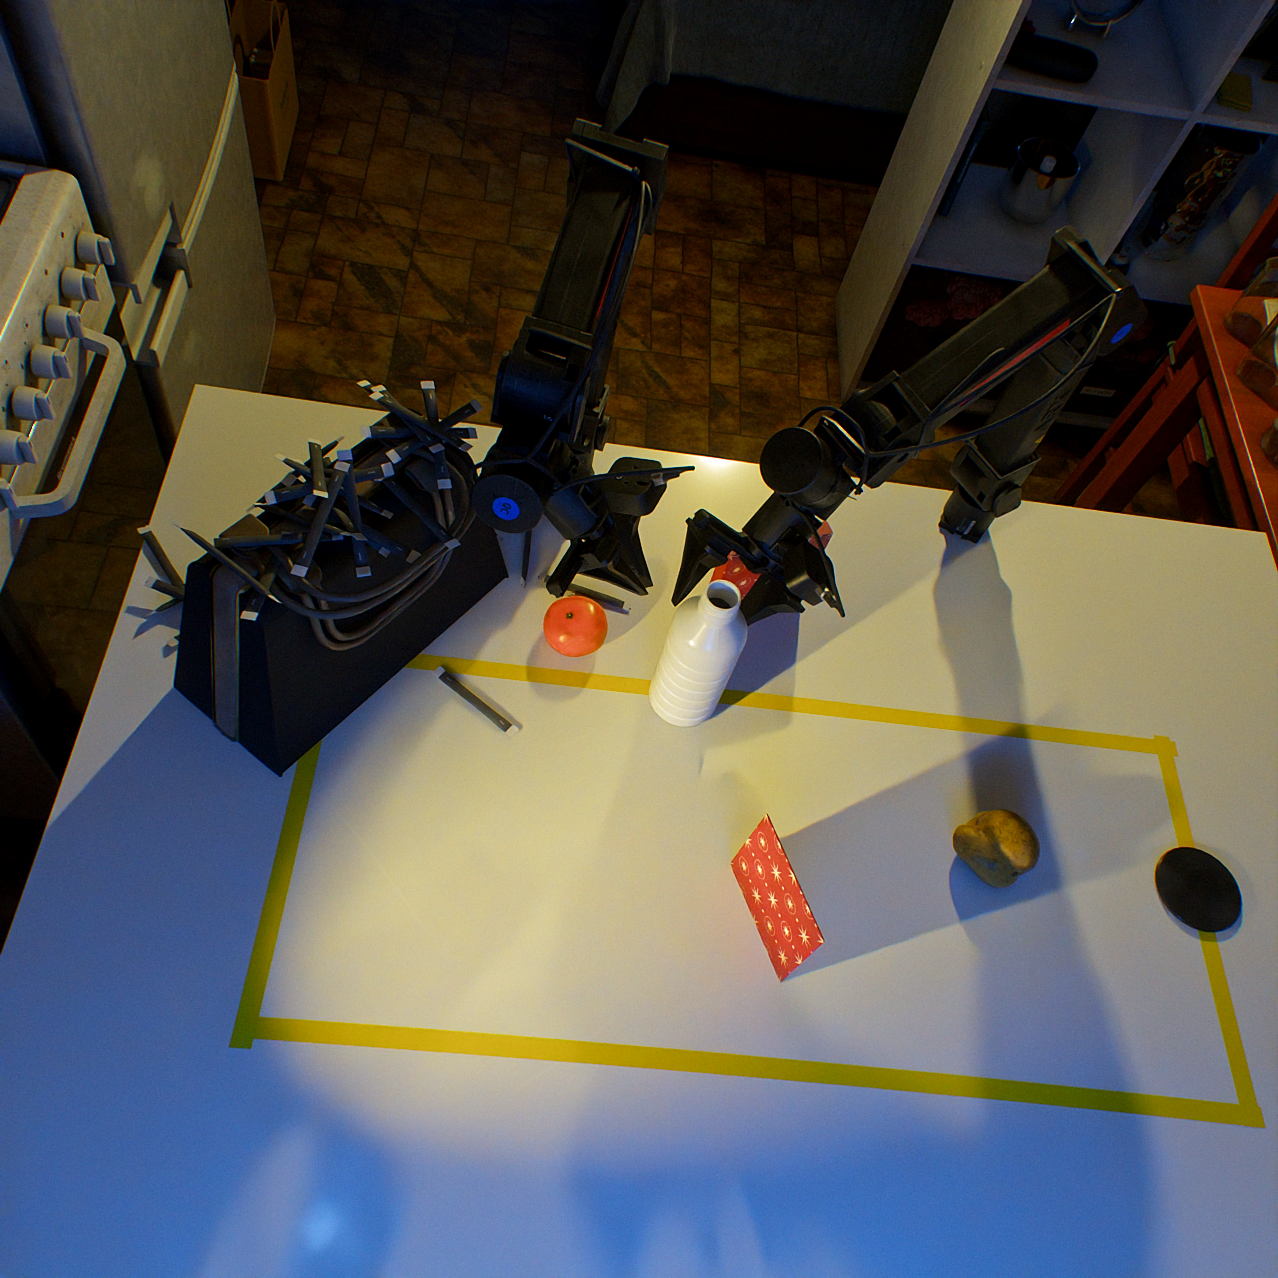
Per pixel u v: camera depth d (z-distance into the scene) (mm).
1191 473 2067
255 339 2171
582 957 1084
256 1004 1016
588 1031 1050
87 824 1072
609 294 1150
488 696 1209
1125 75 2032
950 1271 1001
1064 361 1153
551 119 2973
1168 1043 1140
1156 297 2346
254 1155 957
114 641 1171
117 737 1119
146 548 1232
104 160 1403
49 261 1323
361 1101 990
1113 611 1413
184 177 1667
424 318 2541
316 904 1068
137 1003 1001
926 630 1351
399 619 1146
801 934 1037
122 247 1493
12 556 1308
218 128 1808
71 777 1092
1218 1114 1112
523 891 1107
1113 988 1159
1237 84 2057
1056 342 1145
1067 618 1396
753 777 1212
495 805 1147
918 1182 1033
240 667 1041
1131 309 1077
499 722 1188
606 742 1204
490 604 1268
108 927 1029
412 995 1041
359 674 1140
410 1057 1014
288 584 975
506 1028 1040
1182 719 1346
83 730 1118
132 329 1659
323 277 2552
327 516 983
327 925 1060
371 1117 985
